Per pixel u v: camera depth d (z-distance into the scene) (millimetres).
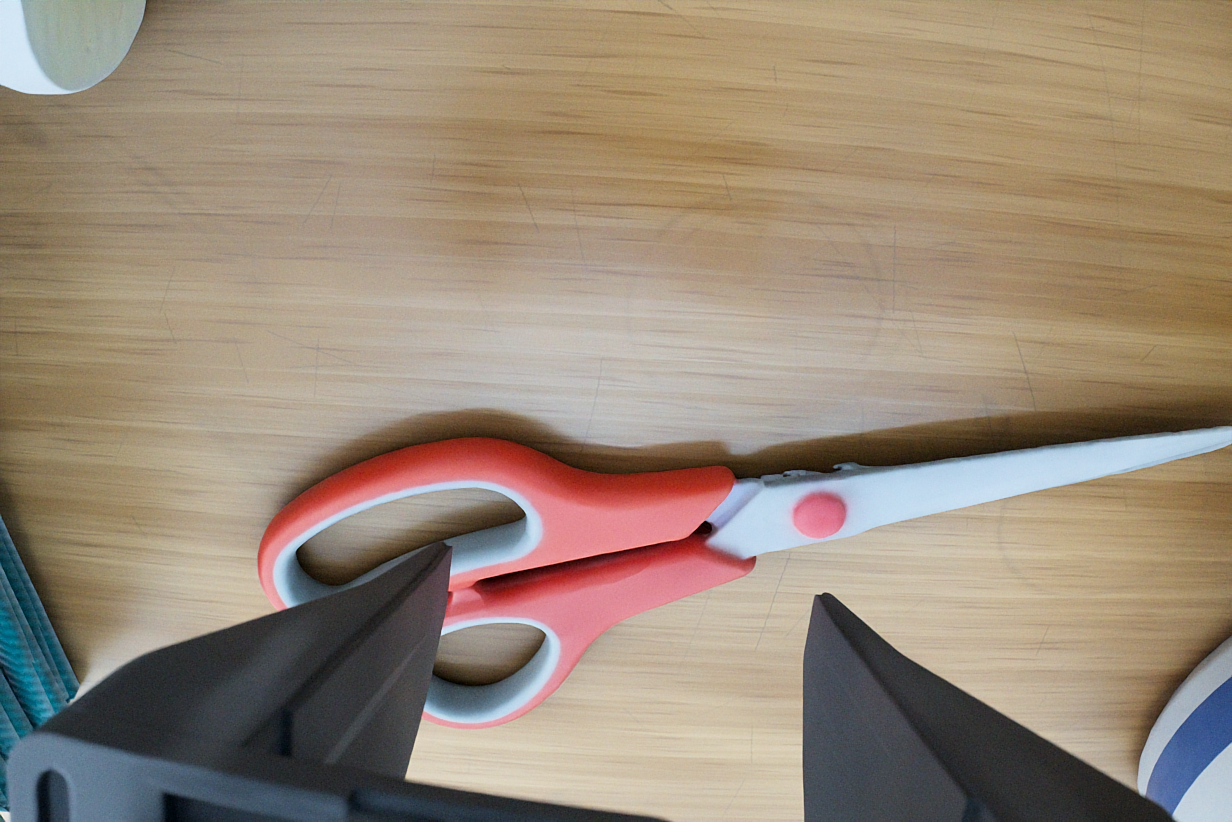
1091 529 211
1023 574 219
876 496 198
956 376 192
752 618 227
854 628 141
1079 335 186
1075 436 199
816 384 194
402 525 216
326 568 223
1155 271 178
